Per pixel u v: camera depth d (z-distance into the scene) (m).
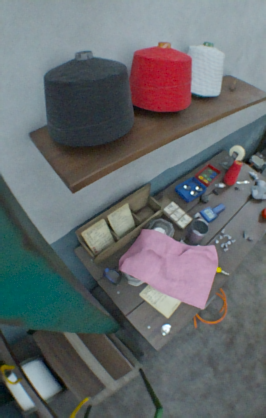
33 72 0.311
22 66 0.287
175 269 0.825
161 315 0.714
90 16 0.289
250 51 0.721
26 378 0.369
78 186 0.322
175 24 0.416
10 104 0.325
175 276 0.807
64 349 1.047
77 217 0.750
